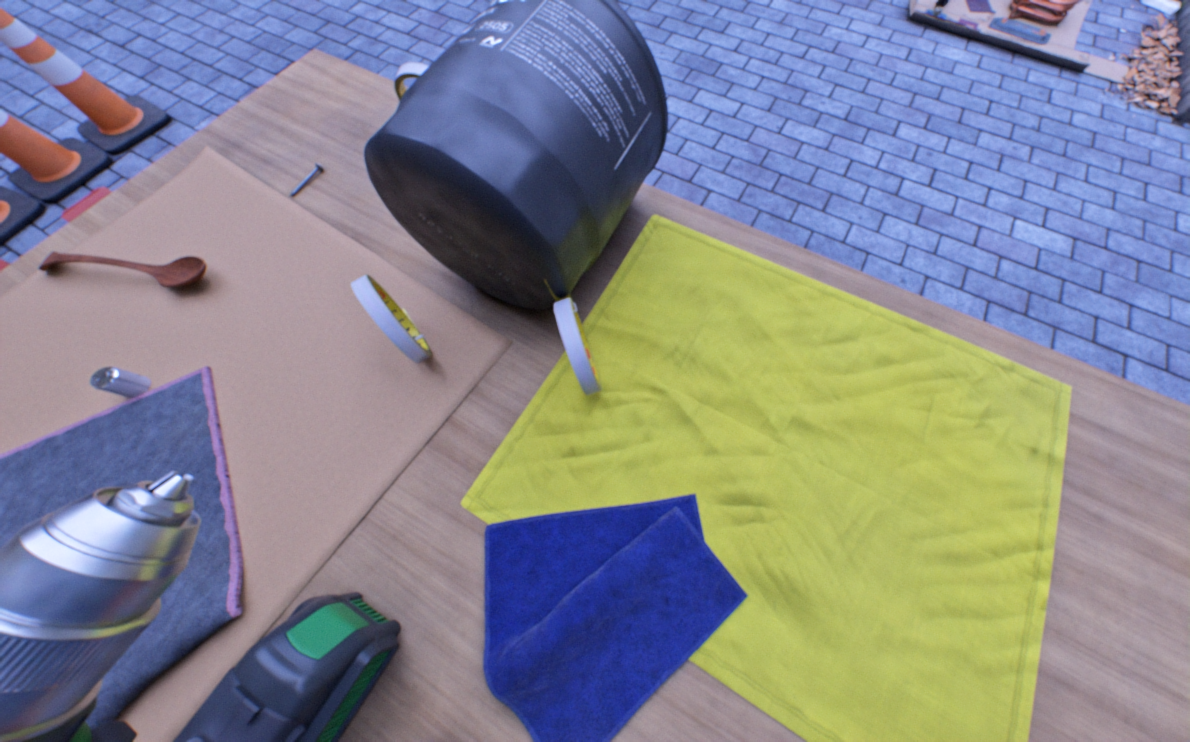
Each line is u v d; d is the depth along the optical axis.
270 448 0.333
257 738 0.204
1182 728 0.259
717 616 0.280
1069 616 0.284
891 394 0.349
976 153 1.522
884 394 0.349
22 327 0.380
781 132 1.574
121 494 0.122
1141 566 0.296
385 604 0.289
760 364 0.361
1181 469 0.323
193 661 0.276
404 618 0.286
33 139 1.391
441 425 0.340
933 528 0.306
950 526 0.307
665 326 0.377
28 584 0.104
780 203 1.430
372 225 0.428
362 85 0.520
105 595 0.112
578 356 0.284
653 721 0.262
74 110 1.648
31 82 1.721
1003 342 0.369
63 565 0.107
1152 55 1.749
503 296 0.360
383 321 0.296
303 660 0.224
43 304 0.390
